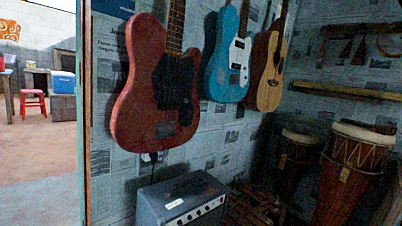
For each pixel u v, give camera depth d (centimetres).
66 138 232.1
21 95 278.8
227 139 119.6
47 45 439.8
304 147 117.6
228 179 135.8
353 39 114.8
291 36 143.1
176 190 71.1
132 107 55.2
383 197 104.1
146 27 51.8
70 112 292.3
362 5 109.9
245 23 80.9
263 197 117.8
